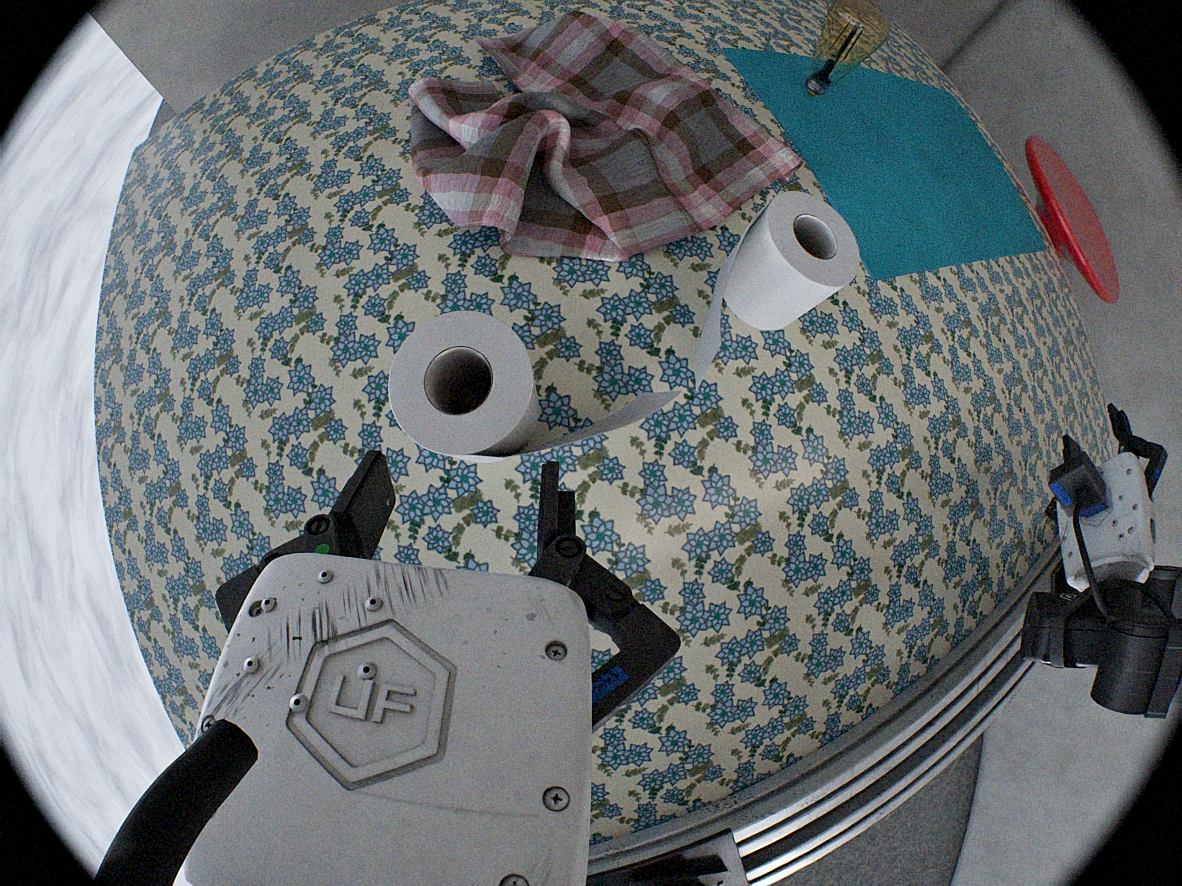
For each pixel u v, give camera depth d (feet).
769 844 0.738
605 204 0.845
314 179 0.877
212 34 0.825
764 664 0.847
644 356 0.892
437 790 0.190
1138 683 0.214
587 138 0.921
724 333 0.913
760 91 1.011
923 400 0.951
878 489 0.911
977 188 1.095
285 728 0.196
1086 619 0.431
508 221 0.769
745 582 0.862
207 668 0.726
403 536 0.816
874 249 0.974
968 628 0.902
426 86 0.827
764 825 0.675
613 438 0.870
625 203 0.852
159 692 0.689
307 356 0.834
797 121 1.008
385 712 0.229
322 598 0.291
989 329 1.016
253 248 0.845
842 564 0.884
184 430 0.785
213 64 0.986
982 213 1.076
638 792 0.792
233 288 0.831
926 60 1.241
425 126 0.868
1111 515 0.501
